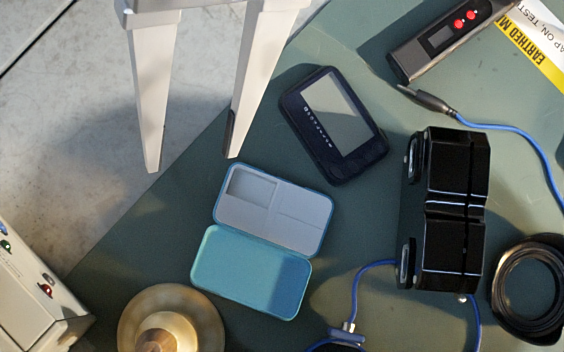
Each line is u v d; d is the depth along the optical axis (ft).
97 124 2.223
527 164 2.256
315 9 2.289
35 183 2.197
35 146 2.208
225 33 2.269
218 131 2.226
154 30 1.325
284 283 2.158
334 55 2.266
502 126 2.253
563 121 2.276
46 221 2.187
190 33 2.264
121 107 2.232
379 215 2.220
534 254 2.192
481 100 2.271
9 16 2.247
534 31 2.303
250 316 2.174
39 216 2.187
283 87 2.249
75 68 2.238
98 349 2.144
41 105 2.222
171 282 2.174
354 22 2.279
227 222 2.150
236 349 2.162
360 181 2.229
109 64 2.244
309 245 2.151
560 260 2.192
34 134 2.212
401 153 2.243
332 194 2.221
